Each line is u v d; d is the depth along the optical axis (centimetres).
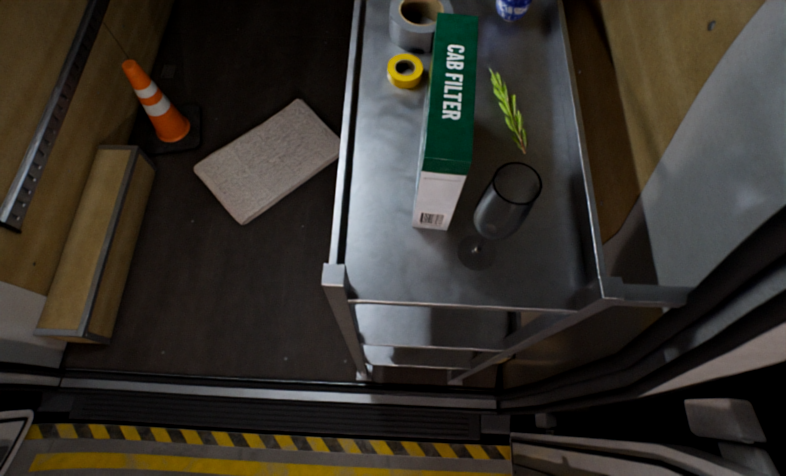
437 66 55.4
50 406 174.4
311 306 187.7
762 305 47.0
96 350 179.8
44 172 164.8
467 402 173.8
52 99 166.9
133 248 195.6
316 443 167.7
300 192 208.4
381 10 86.4
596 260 63.0
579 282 65.8
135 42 218.3
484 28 84.9
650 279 78.7
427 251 67.4
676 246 69.8
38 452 165.9
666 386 77.4
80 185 184.5
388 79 79.8
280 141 213.7
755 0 55.0
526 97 78.7
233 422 170.7
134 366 177.6
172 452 165.9
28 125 157.3
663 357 69.9
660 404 116.8
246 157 210.1
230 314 186.1
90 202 184.2
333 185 210.0
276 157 210.3
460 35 57.4
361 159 73.5
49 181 167.4
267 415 171.6
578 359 109.4
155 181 209.8
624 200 90.1
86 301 168.0
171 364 178.1
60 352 177.3
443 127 51.9
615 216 94.8
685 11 67.4
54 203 170.4
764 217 51.2
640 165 82.6
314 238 199.6
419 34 78.2
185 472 163.4
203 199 206.4
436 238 68.2
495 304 64.4
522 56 82.3
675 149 69.8
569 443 114.3
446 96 53.6
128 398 173.3
